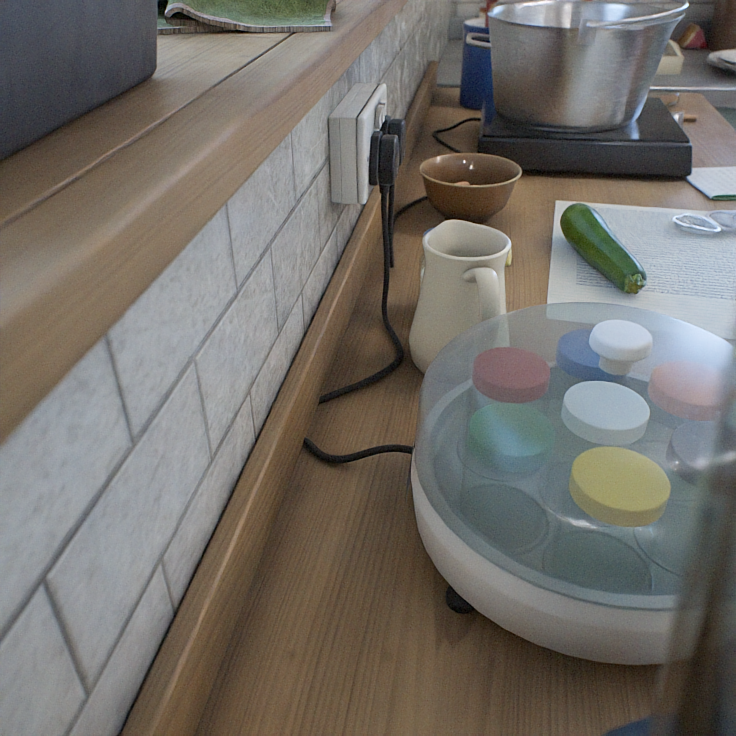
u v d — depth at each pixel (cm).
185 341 37.8
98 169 27.1
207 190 30.0
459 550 43.2
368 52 85.2
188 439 39.4
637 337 42.5
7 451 23.9
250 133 34.8
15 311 18.3
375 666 43.1
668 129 115.6
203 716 40.6
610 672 42.7
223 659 43.6
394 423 62.7
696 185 111.2
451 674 42.6
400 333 75.6
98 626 31.2
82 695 30.4
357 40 59.7
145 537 35.1
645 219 101.0
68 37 30.5
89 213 23.4
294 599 47.2
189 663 37.7
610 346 42.1
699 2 210.2
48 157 28.3
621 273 80.7
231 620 44.3
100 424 29.8
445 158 103.4
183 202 27.7
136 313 32.1
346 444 60.4
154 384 34.5
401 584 48.1
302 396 58.2
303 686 42.1
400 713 40.7
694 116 142.3
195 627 38.6
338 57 53.0
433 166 102.3
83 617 29.9
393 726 40.0
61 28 29.8
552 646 42.1
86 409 28.6
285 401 55.5
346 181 69.7
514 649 44.0
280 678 42.5
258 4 55.5
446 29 212.1
